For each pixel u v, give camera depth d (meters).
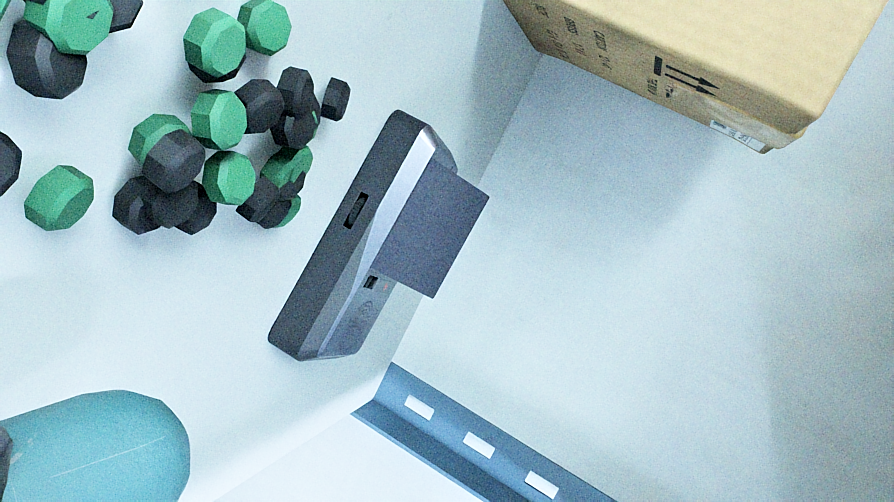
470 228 0.295
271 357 0.291
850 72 0.425
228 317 0.240
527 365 0.494
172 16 0.150
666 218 0.461
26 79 0.114
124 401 0.130
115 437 0.123
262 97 0.161
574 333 0.483
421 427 0.479
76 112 0.140
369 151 0.277
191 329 0.222
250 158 0.204
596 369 0.480
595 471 0.484
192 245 0.200
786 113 0.271
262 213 0.193
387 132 0.274
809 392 0.441
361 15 0.220
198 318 0.222
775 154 0.439
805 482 0.444
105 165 0.154
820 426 0.440
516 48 0.384
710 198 0.452
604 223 0.473
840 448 0.437
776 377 0.446
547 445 0.493
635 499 0.477
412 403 0.522
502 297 0.497
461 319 0.507
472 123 0.380
